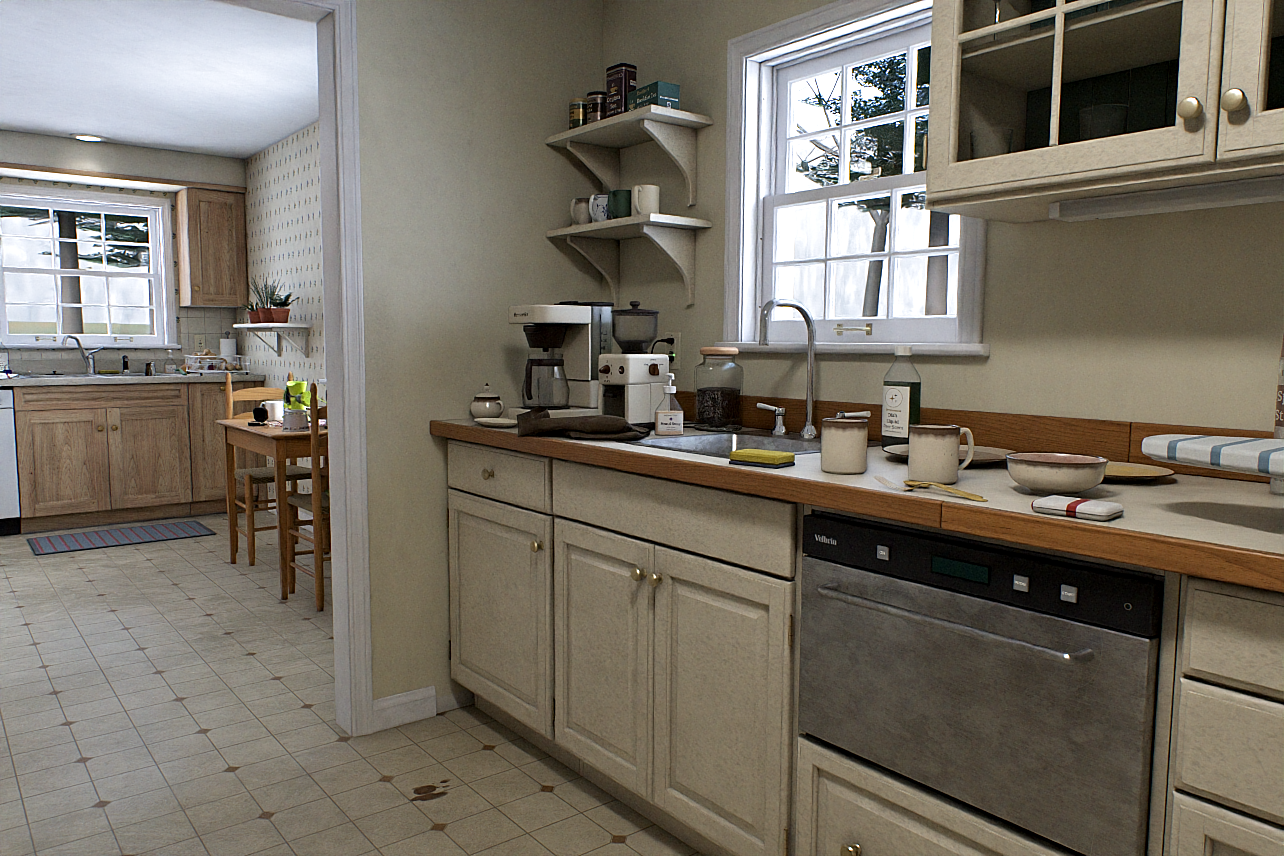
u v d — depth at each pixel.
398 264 2.644
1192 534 1.159
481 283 2.814
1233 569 1.079
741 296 2.585
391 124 2.598
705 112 2.657
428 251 2.698
